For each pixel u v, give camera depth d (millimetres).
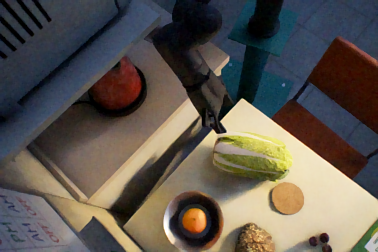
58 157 889
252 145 888
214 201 911
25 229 410
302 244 909
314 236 895
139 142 887
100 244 551
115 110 899
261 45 1190
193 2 656
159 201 983
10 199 452
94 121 920
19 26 404
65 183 810
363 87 1042
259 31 1193
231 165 905
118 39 531
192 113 1058
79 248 506
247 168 899
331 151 1278
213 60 962
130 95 866
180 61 655
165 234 947
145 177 1123
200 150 1031
